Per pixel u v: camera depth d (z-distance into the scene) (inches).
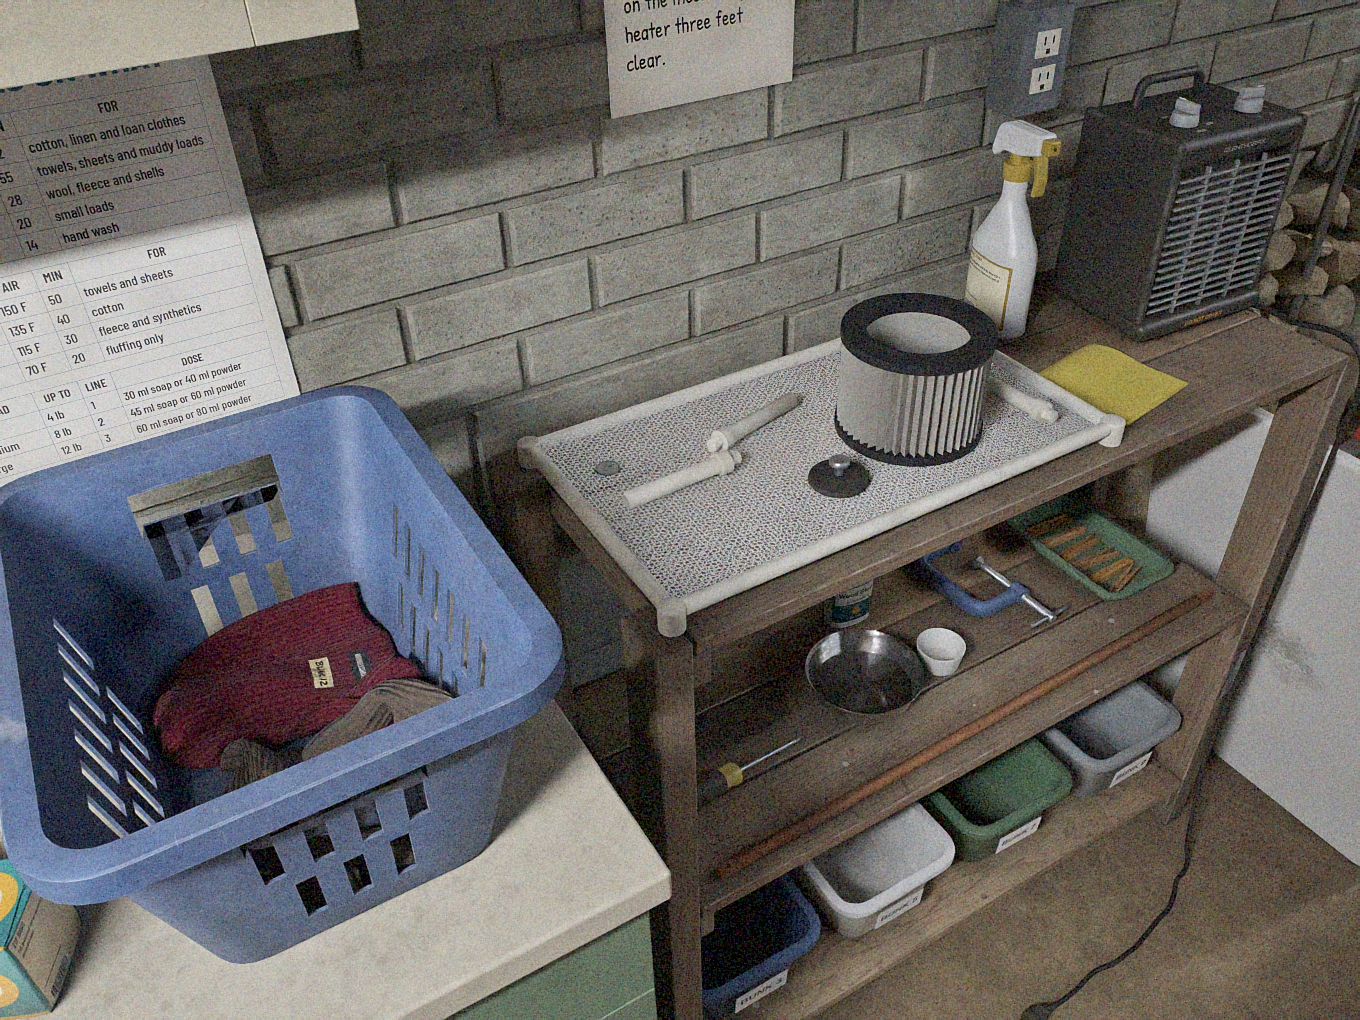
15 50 21.79
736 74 43.13
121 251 34.96
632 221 44.34
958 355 40.71
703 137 44.01
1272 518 57.38
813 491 41.83
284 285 38.36
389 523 34.92
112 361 36.59
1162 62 55.54
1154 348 51.75
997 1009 62.84
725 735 54.08
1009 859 65.27
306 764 23.19
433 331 42.30
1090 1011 62.59
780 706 55.49
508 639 27.46
